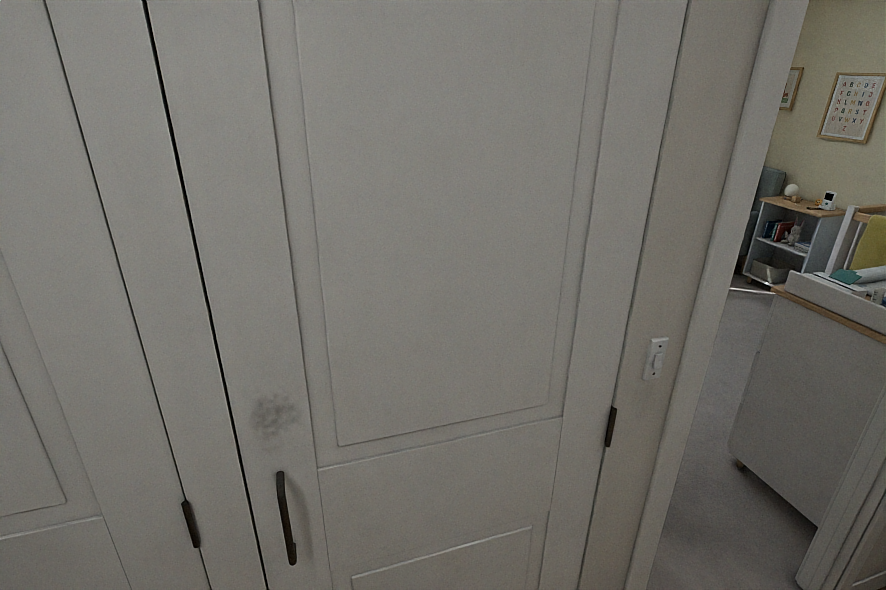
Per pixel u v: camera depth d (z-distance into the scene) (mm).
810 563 1722
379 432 794
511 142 665
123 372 626
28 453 630
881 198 3475
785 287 1931
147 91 512
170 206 563
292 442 748
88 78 493
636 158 736
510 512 975
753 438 2154
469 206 684
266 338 668
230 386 679
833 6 3624
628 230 786
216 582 807
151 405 655
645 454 1030
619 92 684
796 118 3979
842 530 1590
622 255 802
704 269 859
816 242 3672
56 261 553
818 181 3872
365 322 706
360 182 624
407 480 854
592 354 871
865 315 1669
